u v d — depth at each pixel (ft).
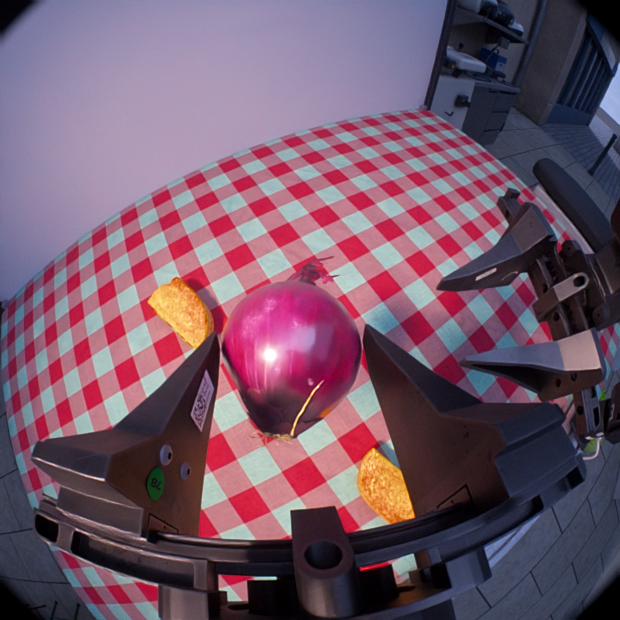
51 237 1.344
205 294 1.343
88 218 1.480
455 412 0.214
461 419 0.192
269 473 1.004
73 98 0.788
